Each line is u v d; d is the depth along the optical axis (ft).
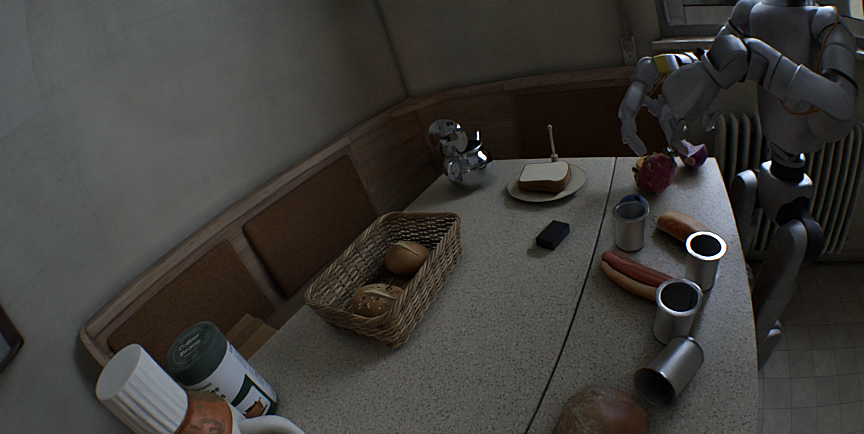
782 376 2.063
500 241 2.132
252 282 3.138
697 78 1.175
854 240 2.262
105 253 2.090
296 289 3.551
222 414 0.596
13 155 1.206
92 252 1.974
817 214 2.383
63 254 1.705
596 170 2.534
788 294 1.436
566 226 1.940
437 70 5.021
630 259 1.478
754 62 0.948
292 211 3.577
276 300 3.476
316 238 3.807
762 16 1.204
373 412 1.283
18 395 0.902
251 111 3.386
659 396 0.926
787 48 1.049
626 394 0.912
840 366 1.536
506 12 3.979
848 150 1.797
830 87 0.655
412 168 5.370
